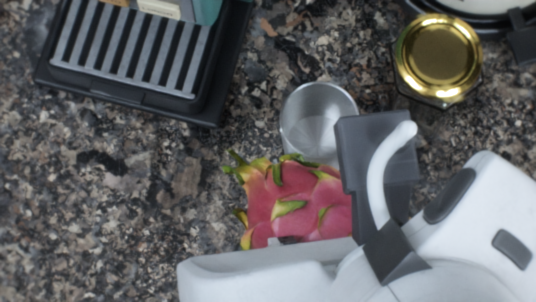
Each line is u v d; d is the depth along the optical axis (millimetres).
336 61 955
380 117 554
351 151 549
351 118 552
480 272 480
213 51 908
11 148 939
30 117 946
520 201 500
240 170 723
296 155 745
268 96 947
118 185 929
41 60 945
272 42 960
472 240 492
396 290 468
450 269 474
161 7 754
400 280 472
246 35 962
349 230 660
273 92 948
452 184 512
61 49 913
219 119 930
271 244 651
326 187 679
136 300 903
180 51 910
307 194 677
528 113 940
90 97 938
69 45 943
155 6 755
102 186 929
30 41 964
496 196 497
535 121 938
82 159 935
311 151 931
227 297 545
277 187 692
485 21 947
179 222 920
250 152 934
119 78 905
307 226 668
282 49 958
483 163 501
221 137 938
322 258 588
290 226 673
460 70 848
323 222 661
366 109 943
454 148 933
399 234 494
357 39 960
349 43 959
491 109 941
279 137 937
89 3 923
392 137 514
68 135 941
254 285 545
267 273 546
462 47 853
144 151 936
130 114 945
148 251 914
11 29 967
